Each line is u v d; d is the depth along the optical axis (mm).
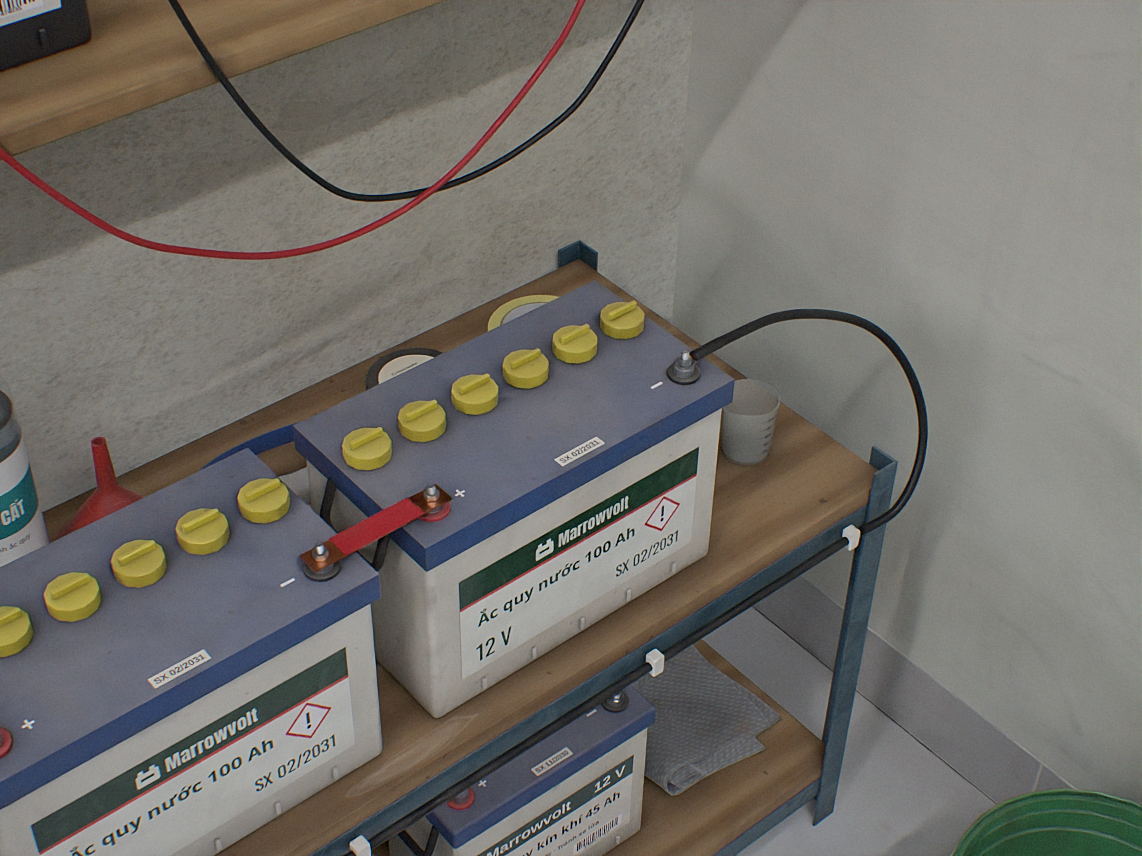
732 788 1837
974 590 1830
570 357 1408
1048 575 1732
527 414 1364
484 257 1781
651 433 1364
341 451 1327
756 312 1922
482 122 1679
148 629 1187
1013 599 1787
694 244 1959
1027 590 1765
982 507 1766
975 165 1582
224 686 1189
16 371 1471
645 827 1798
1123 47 1405
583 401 1377
